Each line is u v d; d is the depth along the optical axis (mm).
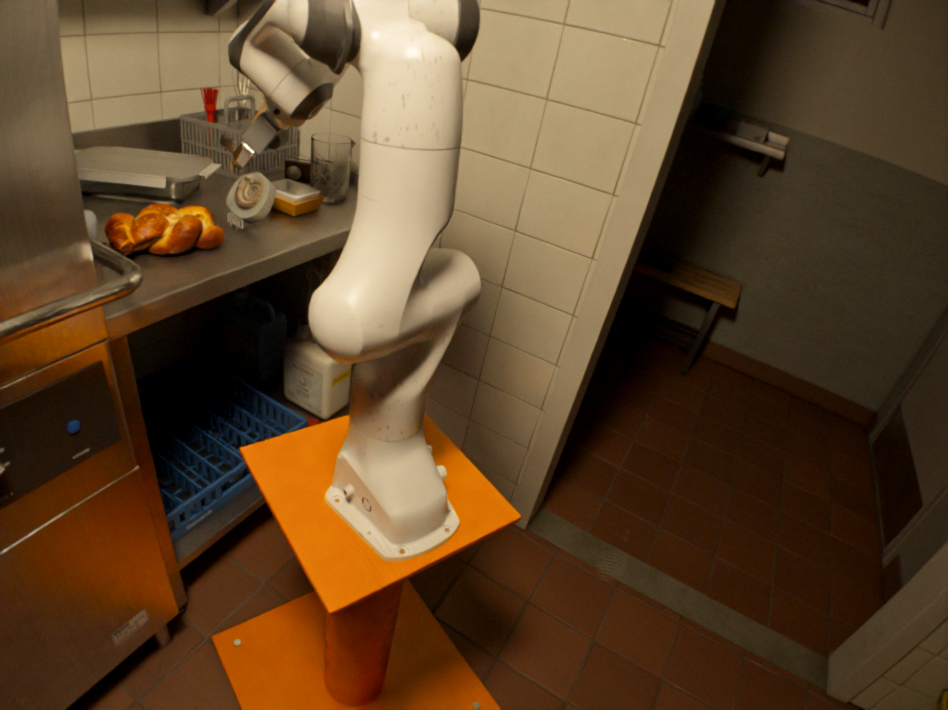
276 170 1482
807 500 2083
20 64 525
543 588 1591
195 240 1011
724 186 2513
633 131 1098
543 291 1366
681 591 1648
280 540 1584
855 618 1634
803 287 2511
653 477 2062
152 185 1136
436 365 729
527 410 1555
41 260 646
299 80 868
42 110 569
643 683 1386
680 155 2557
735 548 1824
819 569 1792
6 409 678
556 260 1312
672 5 954
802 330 2595
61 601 892
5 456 701
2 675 825
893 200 2152
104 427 836
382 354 638
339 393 1722
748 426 2443
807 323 2568
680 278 2560
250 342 1748
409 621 1428
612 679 1386
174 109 1455
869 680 1310
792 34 2091
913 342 2333
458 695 1287
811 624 1599
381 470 769
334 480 835
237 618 1369
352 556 763
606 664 1419
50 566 844
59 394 742
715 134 2227
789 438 2415
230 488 1408
